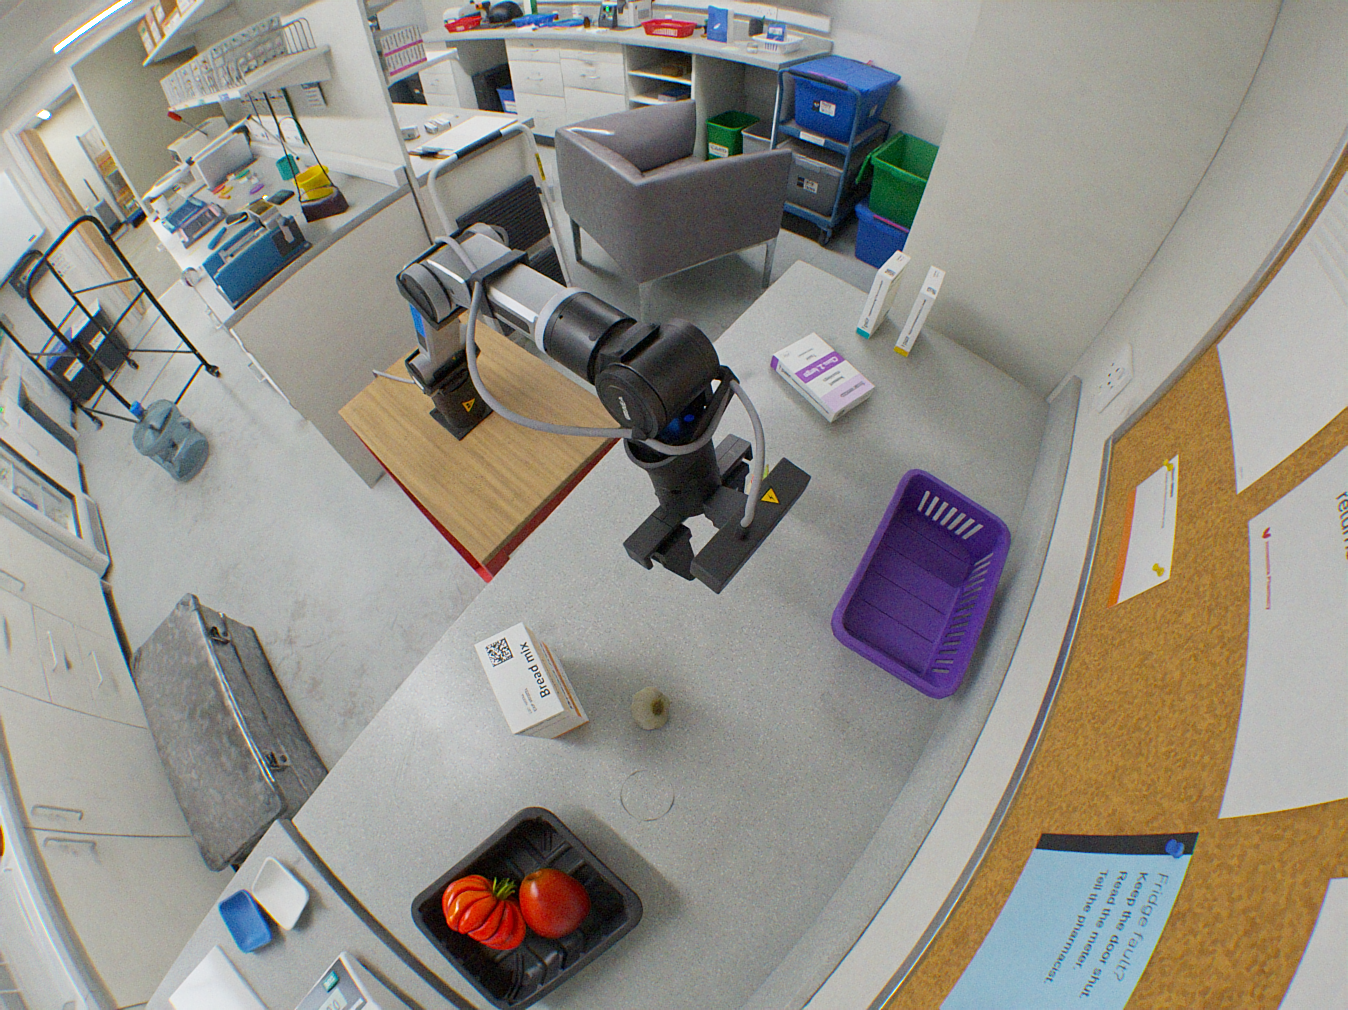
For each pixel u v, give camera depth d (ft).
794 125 6.542
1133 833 0.575
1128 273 1.889
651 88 7.981
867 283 7.509
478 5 7.975
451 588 5.266
